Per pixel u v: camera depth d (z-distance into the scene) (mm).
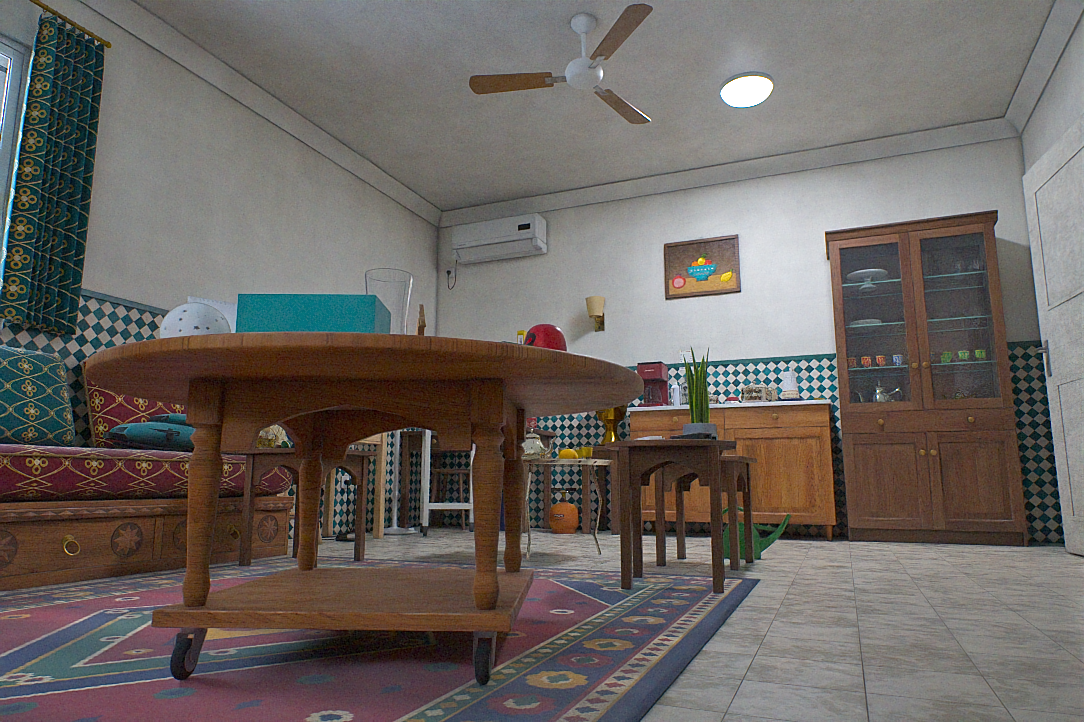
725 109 4490
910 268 4357
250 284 4204
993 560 3229
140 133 3585
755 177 5230
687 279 5317
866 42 3805
